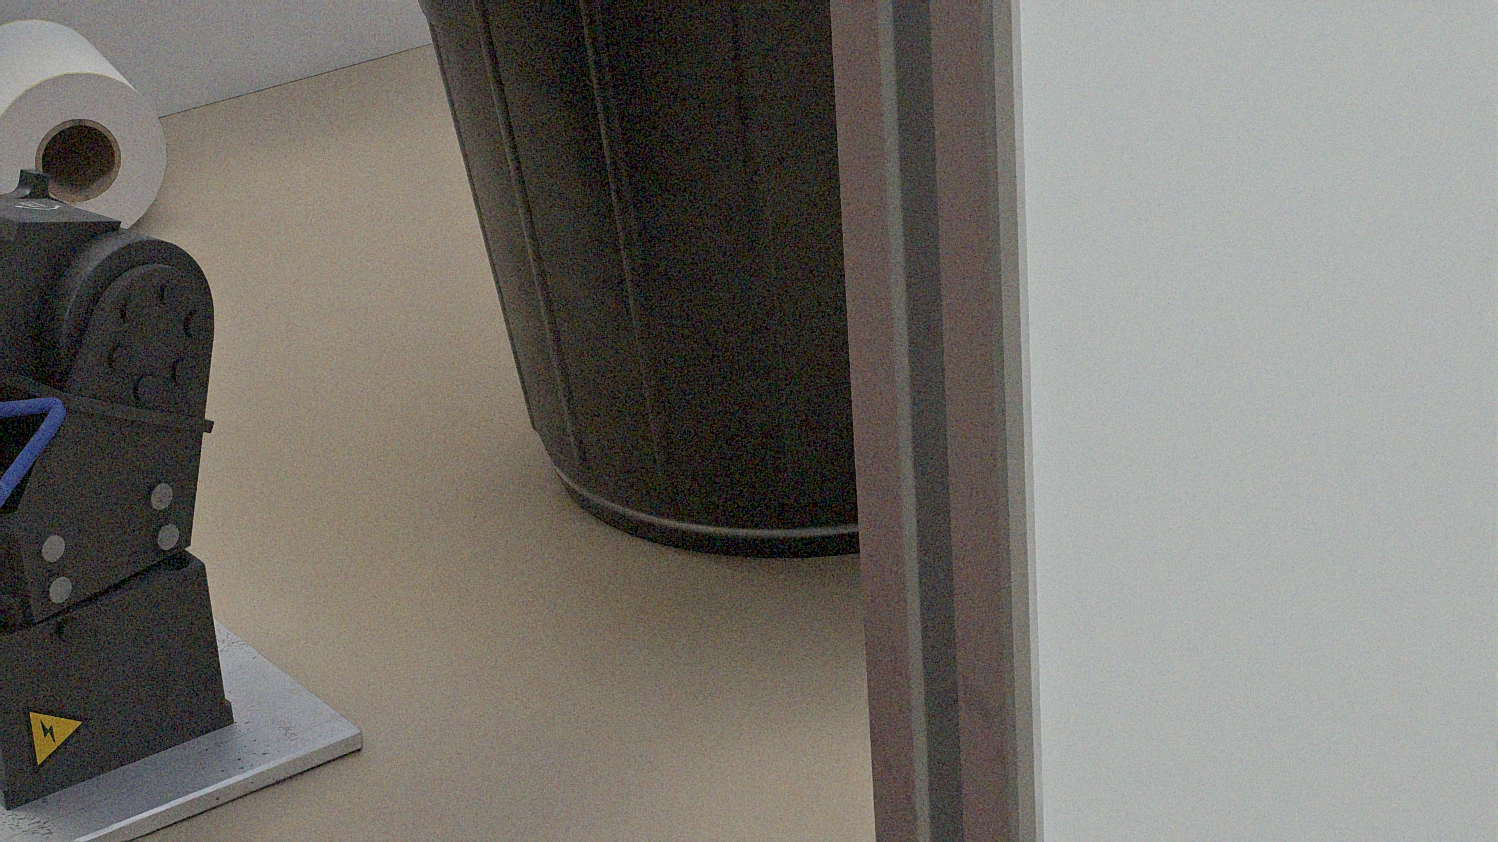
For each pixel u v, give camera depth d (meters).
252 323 1.544
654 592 1.266
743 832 1.102
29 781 1.129
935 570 0.530
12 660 1.110
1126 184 0.485
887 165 0.498
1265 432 0.521
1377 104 0.513
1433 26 0.515
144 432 1.124
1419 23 0.513
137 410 1.113
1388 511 0.546
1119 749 0.524
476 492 1.358
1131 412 0.501
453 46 1.237
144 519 1.133
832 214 1.193
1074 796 0.521
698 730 1.166
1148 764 0.529
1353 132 0.511
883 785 0.554
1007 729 0.517
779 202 1.190
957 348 0.497
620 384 1.258
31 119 1.616
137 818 1.119
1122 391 0.498
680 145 1.182
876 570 0.535
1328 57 0.503
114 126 1.635
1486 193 0.536
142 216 1.687
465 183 1.701
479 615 1.258
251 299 1.572
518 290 1.282
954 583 0.517
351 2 1.882
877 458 0.524
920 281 0.508
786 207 1.191
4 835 1.113
